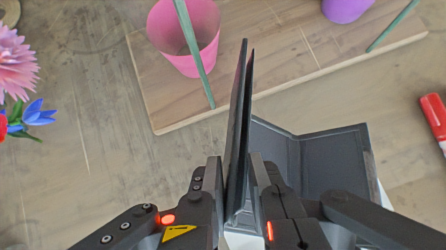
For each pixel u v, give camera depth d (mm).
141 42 323
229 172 115
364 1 258
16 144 322
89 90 330
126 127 314
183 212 79
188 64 255
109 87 328
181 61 247
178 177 294
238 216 187
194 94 300
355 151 217
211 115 302
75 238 289
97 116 321
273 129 242
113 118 318
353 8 271
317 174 228
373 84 298
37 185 307
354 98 297
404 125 285
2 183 312
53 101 331
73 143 315
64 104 329
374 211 70
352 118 292
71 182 304
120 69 333
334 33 302
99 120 319
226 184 124
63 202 299
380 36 262
